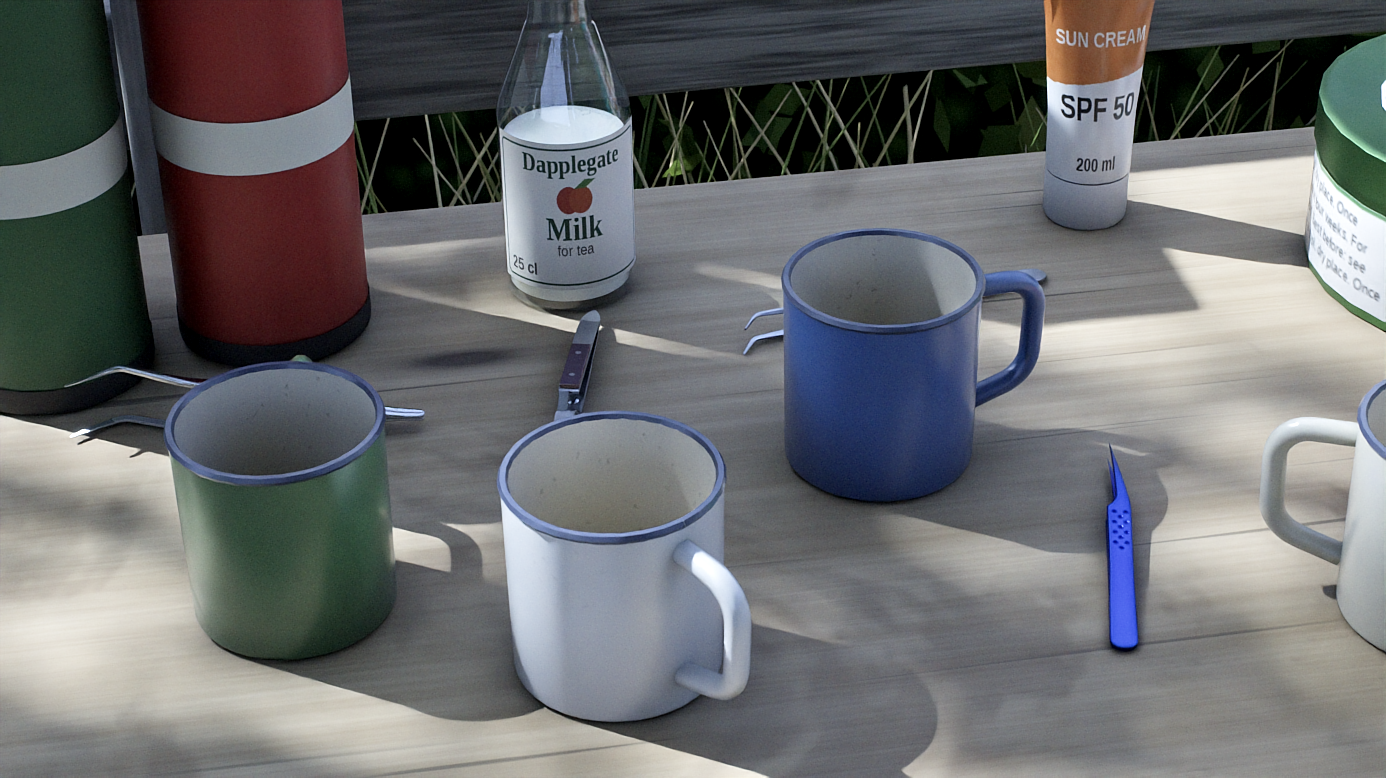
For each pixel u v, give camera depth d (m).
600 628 0.932
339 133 1.135
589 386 1.156
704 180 2.496
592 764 0.939
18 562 1.049
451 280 1.238
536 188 1.175
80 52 1.069
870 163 2.371
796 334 1.055
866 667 0.984
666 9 1.470
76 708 0.970
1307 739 0.945
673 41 1.481
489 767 0.939
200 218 1.134
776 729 0.954
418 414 1.122
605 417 0.977
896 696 0.969
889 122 2.359
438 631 1.007
